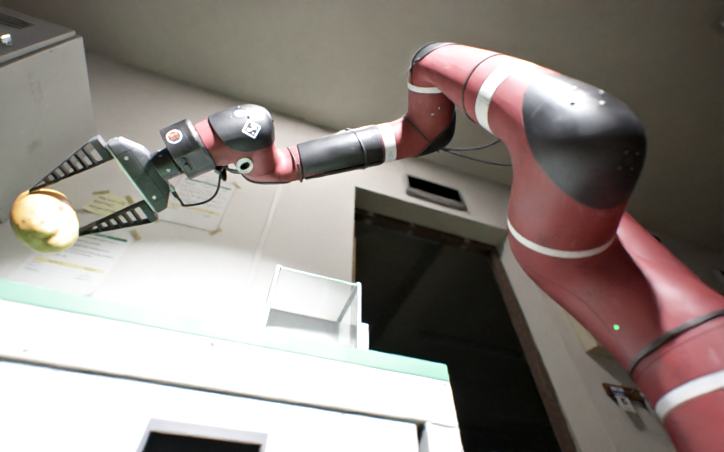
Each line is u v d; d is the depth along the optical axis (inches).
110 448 11.30
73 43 43.89
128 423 11.92
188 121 22.39
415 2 69.51
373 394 15.27
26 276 37.30
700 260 103.33
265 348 15.25
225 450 12.83
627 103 82.07
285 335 15.95
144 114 65.77
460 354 156.98
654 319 14.89
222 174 25.18
